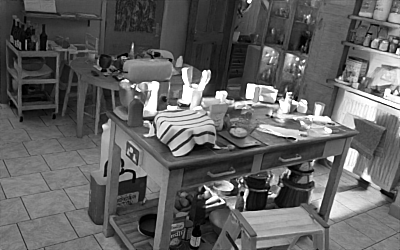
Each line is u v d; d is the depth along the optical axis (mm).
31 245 2603
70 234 2761
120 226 2596
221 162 2203
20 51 4057
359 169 3995
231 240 1894
